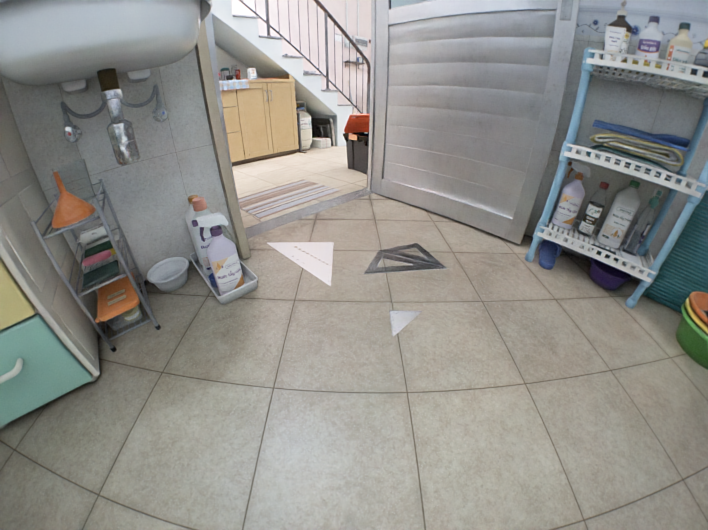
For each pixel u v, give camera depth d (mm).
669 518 201
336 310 756
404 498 351
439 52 950
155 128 717
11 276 322
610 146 589
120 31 313
